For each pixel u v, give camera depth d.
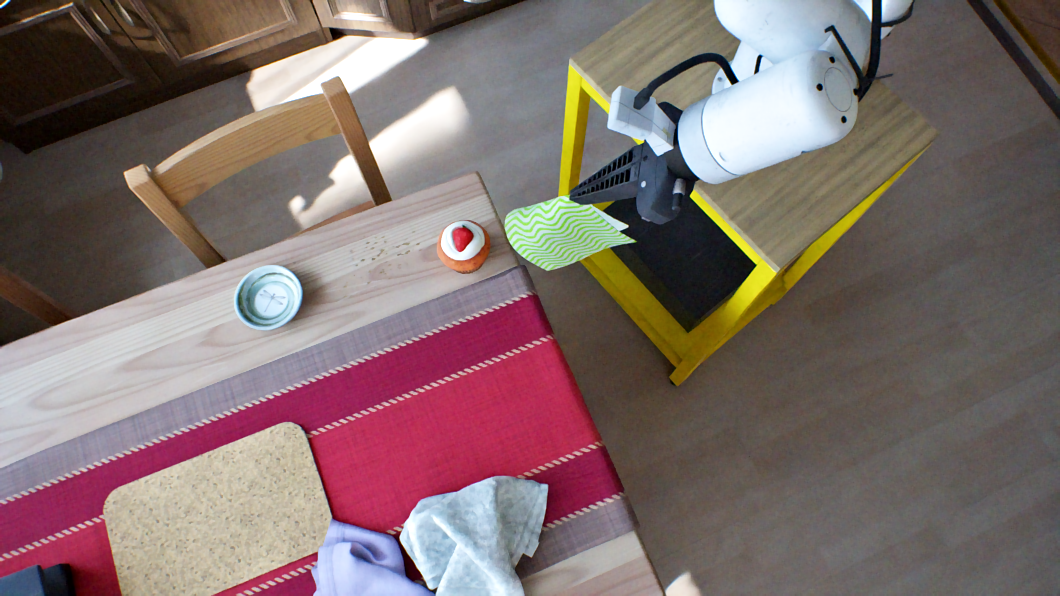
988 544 1.657
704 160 0.633
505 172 1.968
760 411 1.759
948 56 2.093
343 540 0.945
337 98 1.064
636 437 1.739
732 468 1.715
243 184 1.958
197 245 1.165
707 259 1.616
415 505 0.964
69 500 0.965
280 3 1.880
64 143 2.000
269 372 1.021
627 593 0.929
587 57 1.154
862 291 1.858
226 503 0.961
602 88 1.135
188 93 2.052
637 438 1.738
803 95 0.545
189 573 0.932
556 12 2.140
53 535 0.950
